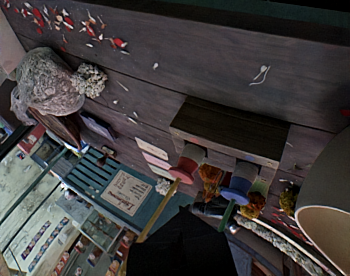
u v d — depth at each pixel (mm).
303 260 495
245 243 3368
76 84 545
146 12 355
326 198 174
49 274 3066
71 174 3173
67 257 2211
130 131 653
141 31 381
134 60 437
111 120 682
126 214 2508
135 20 375
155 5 363
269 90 301
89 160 3443
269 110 320
